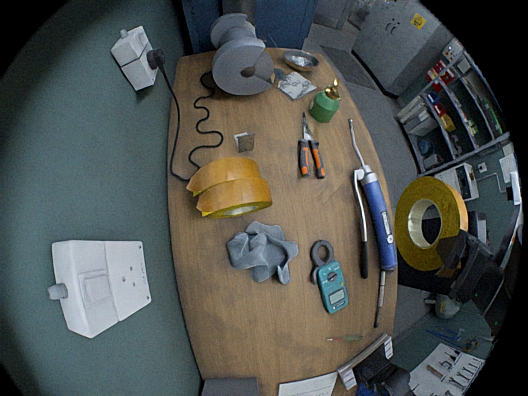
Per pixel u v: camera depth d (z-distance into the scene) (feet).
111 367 0.401
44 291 0.247
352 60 5.291
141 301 0.623
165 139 1.498
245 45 0.837
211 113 1.525
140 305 0.606
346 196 1.431
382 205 1.240
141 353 0.648
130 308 0.533
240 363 1.265
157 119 1.290
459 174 2.247
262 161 1.464
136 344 0.642
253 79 1.221
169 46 1.333
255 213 1.415
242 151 1.452
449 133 2.482
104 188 0.655
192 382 1.066
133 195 0.928
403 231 0.651
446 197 0.356
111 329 0.515
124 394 0.368
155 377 0.655
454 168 2.434
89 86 0.415
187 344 1.272
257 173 1.100
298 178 1.447
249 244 1.291
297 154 1.472
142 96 0.968
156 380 0.648
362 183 1.368
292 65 1.544
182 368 1.014
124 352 0.529
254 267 1.356
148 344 0.744
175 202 1.427
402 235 0.657
